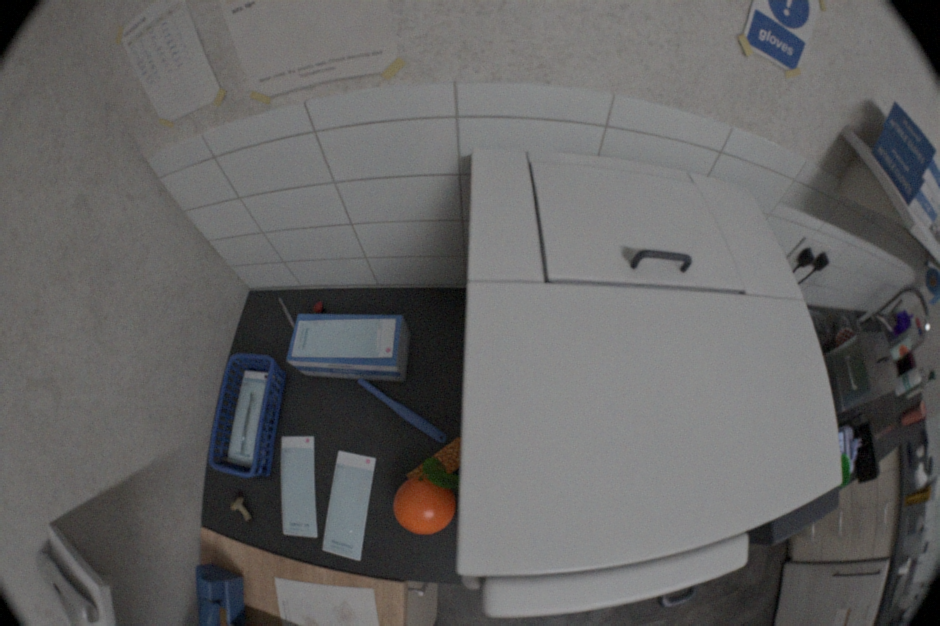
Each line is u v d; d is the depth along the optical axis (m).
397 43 0.291
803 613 0.553
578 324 0.274
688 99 0.310
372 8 0.244
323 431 0.599
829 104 0.201
